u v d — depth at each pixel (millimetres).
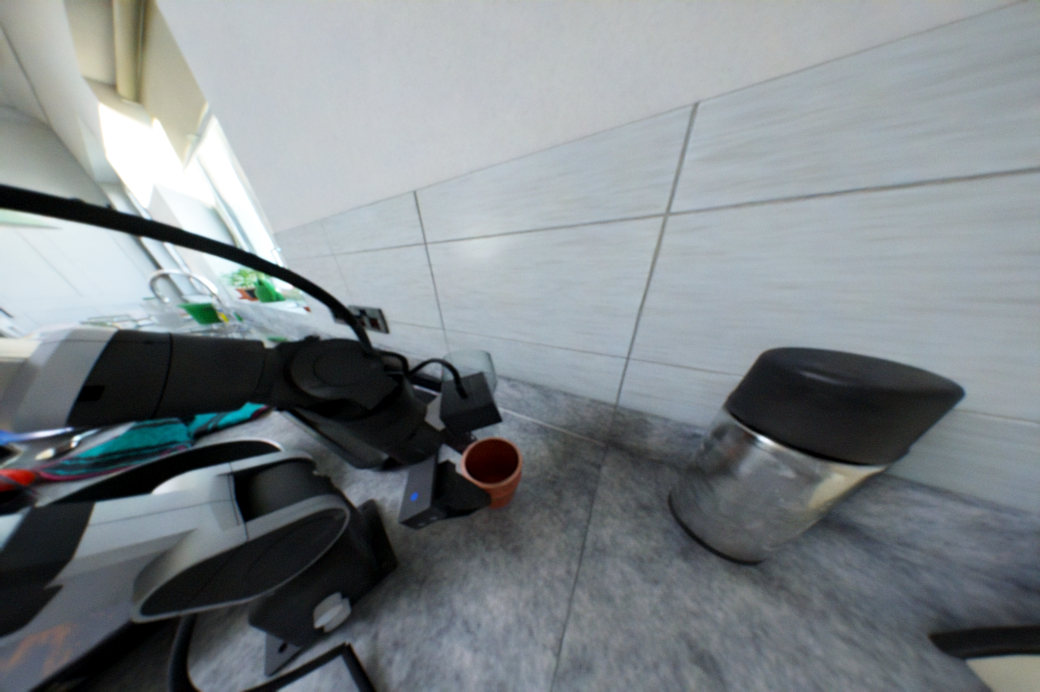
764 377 148
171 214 1172
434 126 270
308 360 139
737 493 171
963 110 118
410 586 193
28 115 1913
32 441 385
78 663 104
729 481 174
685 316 221
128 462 326
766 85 143
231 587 121
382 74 273
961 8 111
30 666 157
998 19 105
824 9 128
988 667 137
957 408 163
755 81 149
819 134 142
